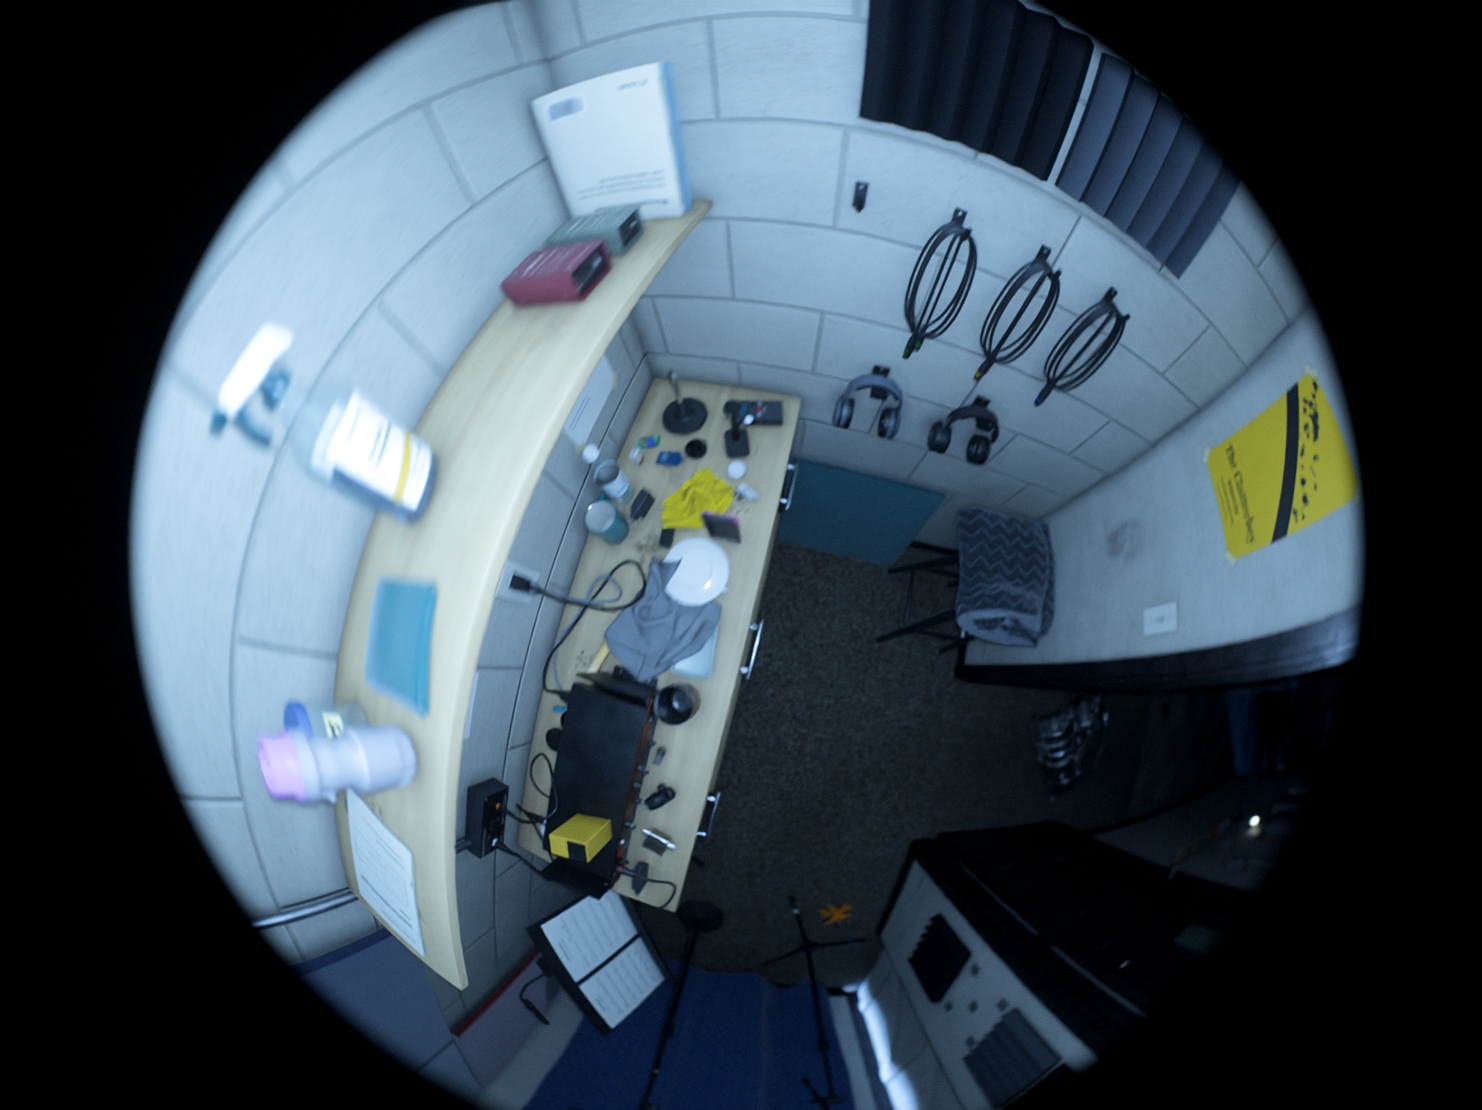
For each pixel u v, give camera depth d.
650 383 0.992
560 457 0.680
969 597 0.918
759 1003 0.838
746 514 0.860
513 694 0.645
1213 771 0.970
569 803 0.592
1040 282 0.384
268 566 0.146
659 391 0.982
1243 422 0.227
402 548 0.277
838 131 0.286
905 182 0.341
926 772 1.439
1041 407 0.677
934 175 0.310
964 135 0.213
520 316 0.367
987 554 0.927
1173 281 0.203
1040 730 1.283
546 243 0.358
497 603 0.573
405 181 0.132
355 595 0.264
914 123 0.218
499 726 0.598
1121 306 0.333
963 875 0.925
